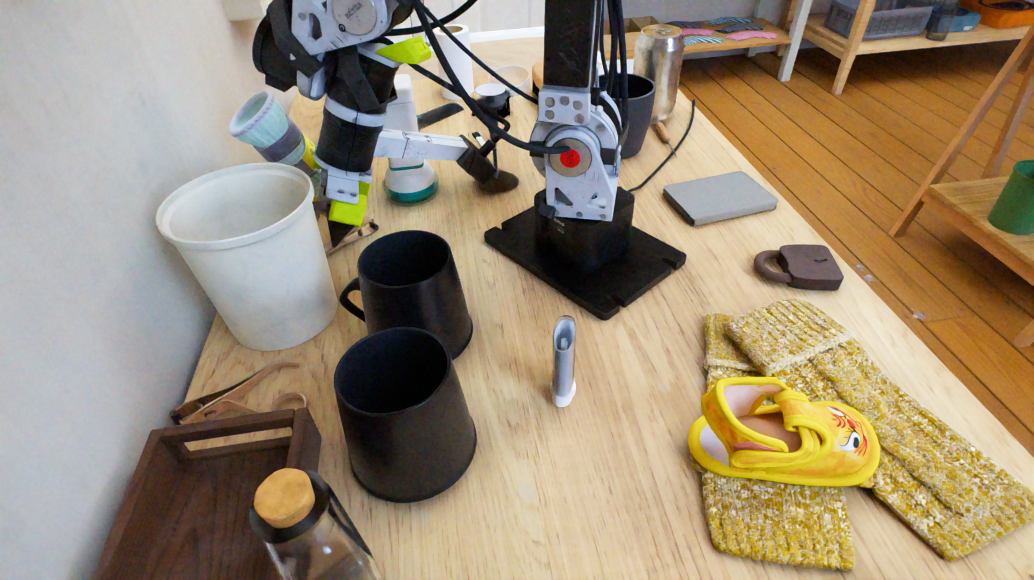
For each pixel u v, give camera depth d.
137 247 0.457
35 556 0.317
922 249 1.775
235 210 0.509
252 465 0.409
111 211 0.429
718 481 0.387
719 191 0.653
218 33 0.691
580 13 0.412
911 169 2.139
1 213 0.325
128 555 0.342
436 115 0.861
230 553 0.362
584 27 0.418
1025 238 1.474
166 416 0.467
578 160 0.482
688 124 0.811
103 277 0.409
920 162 2.176
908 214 1.772
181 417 0.446
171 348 0.488
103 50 0.446
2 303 0.317
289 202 0.512
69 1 0.412
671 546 0.361
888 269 1.709
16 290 0.328
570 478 0.399
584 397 0.452
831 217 1.923
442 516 0.381
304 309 0.488
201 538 0.370
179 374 0.496
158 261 0.486
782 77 2.800
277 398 0.454
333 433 0.435
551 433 0.428
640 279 0.544
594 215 0.518
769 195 0.643
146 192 0.481
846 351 0.452
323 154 0.535
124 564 0.337
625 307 0.529
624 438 0.422
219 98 0.667
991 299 1.596
